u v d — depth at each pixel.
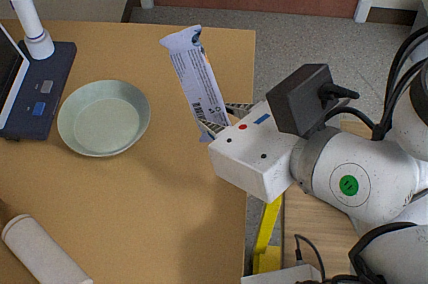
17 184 0.719
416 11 2.135
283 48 2.122
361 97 1.965
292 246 0.716
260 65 2.063
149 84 0.833
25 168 0.736
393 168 0.404
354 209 0.424
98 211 0.695
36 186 0.718
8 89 0.756
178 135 0.772
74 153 0.752
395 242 0.386
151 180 0.725
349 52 2.112
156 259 0.654
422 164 0.451
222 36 0.901
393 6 2.132
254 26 2.203
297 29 2.193
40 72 0.811
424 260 0.351
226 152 0.497
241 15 2.246
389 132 0.479
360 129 0.840
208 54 0.874
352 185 0.418
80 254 0.657
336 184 0.431
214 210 0.697
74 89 0.827
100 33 0.907
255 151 0.487
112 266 0.648
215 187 0.718
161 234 0.675
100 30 0.912
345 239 0.722
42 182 0.722
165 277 0.640
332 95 0.425
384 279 0.432
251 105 0.587
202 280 0.638
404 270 0.361
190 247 0.664
